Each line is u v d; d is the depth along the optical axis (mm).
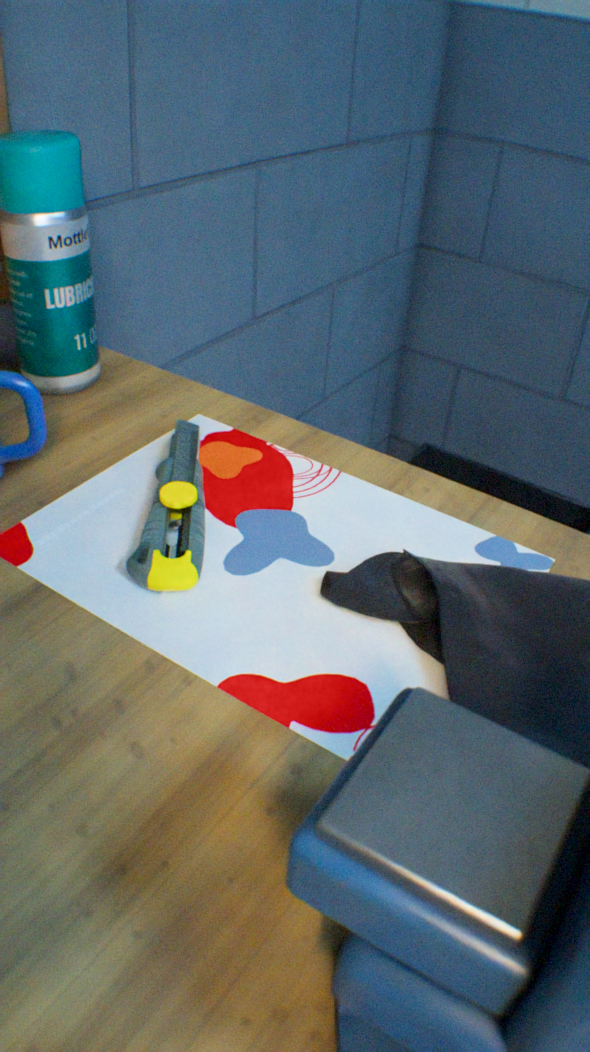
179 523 455
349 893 195
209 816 317
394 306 1327
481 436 1440
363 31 903
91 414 579
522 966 175
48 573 430
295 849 200
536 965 175
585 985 140
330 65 876
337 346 1197
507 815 202
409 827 197
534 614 425
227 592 431
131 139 665
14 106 546
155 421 578
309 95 866
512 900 182
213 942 272
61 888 283
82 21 562
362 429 1421
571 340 1247
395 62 1000
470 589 418
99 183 655
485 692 373
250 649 397
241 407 606
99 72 600
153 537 440
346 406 1317
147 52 634
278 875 297
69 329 568
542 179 1136
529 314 1264
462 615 398
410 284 1350
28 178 491
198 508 468
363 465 551
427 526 497
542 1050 161
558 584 442
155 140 690
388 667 395
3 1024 238
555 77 1045
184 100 699
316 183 958
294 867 204
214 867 298
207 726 355
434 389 1444
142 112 661
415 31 1010
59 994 250
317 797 329
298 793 330
